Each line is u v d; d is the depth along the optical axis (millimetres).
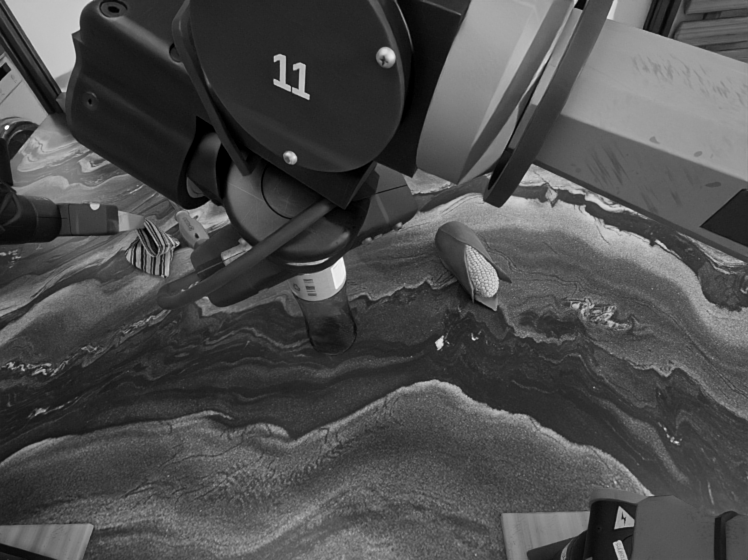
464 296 670
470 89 97
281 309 684
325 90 108
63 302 730
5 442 587
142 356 652
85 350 667
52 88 1101
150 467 550
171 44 141
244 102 122
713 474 493
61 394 624
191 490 529
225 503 517
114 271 764
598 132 98
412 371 601
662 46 108
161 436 574
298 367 619
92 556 494
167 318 692
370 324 653
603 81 96
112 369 643
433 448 535
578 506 484
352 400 582
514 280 681
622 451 515
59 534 501
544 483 501
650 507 322
